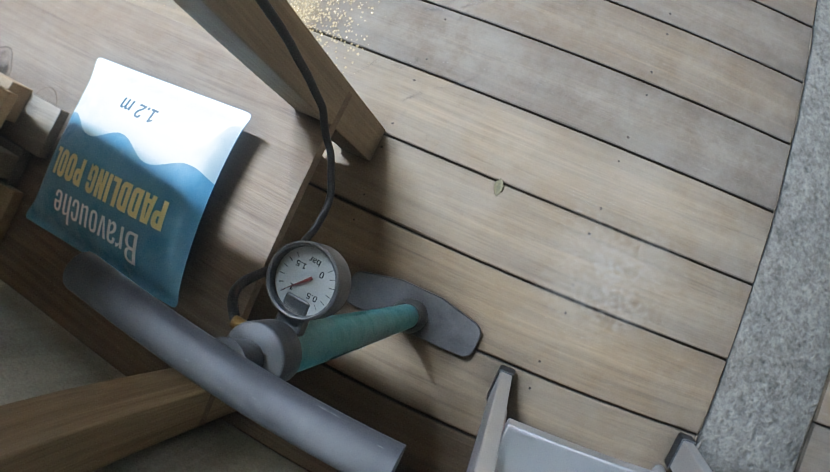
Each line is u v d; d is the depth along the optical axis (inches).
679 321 32.66
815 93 36.20
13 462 13.07
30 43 31.73
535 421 31.55
